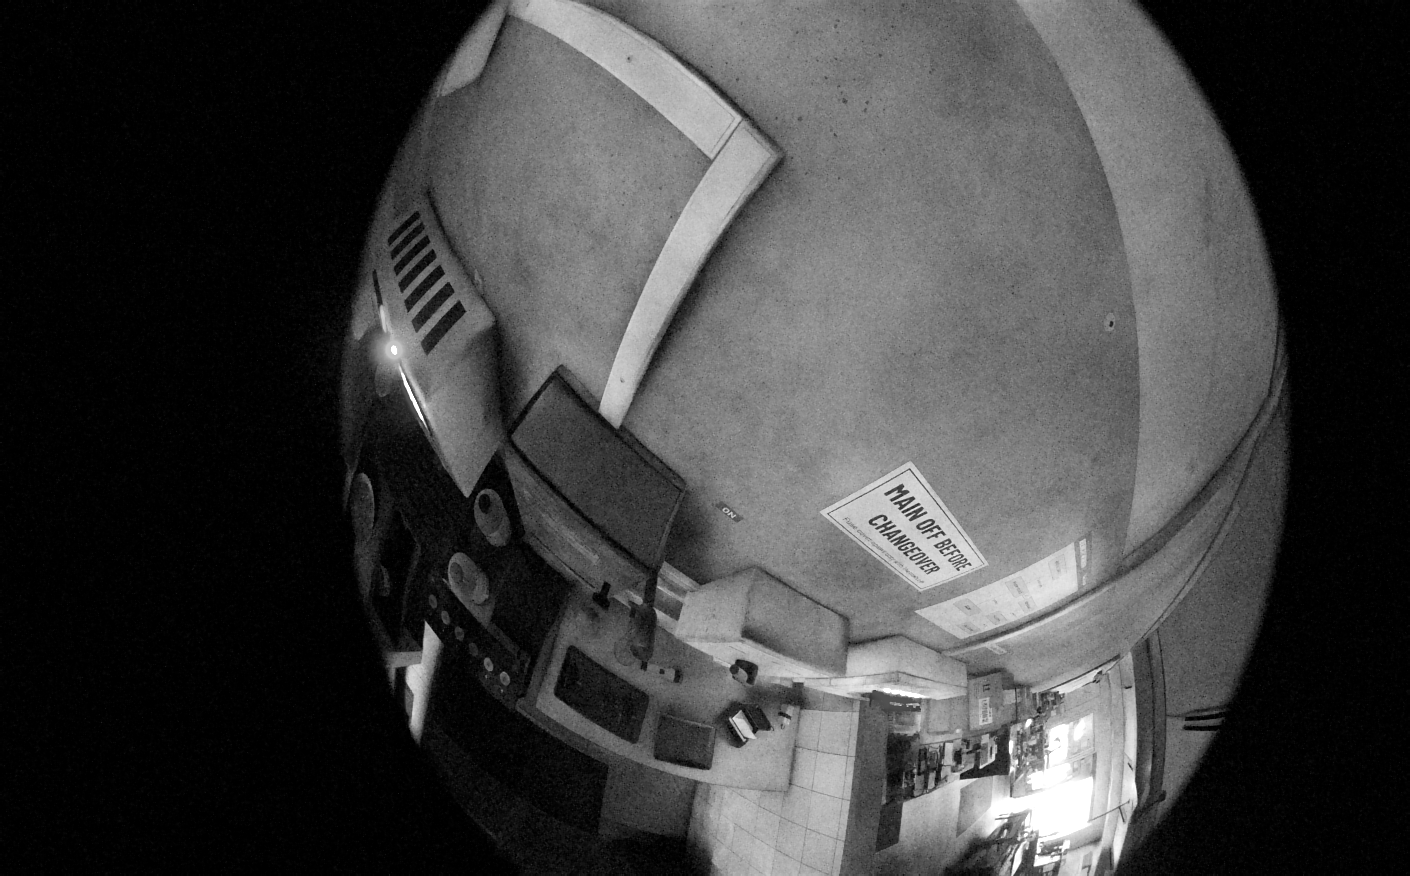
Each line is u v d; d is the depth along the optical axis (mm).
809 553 334
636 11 62
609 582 282
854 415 212
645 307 167
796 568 362
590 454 219
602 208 140
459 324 147
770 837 651
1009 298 145
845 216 138
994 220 123
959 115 97
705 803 923
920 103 98
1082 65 55
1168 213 76
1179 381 143
